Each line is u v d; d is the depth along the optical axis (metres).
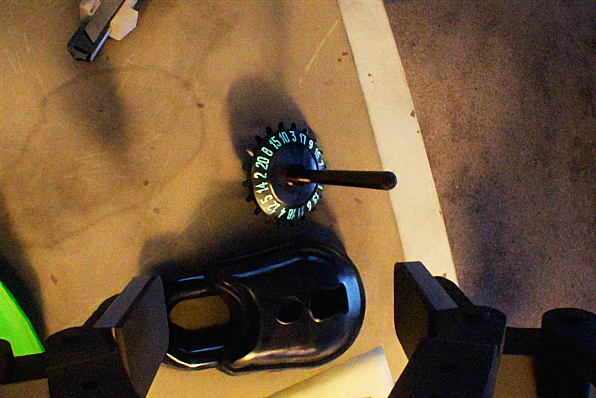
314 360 0.182
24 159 0.168
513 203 1.411
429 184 0.229
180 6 0.198
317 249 0.188
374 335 0.209
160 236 0.183
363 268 0.211
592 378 0.077
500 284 1.353
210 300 0.186
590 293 1.490
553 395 0.091
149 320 0.125
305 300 0.177
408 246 0.221
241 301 0.176
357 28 0.227
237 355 0.170
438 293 0.115
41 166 0.170
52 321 0.164
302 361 0.180
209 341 0.178
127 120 0.184
